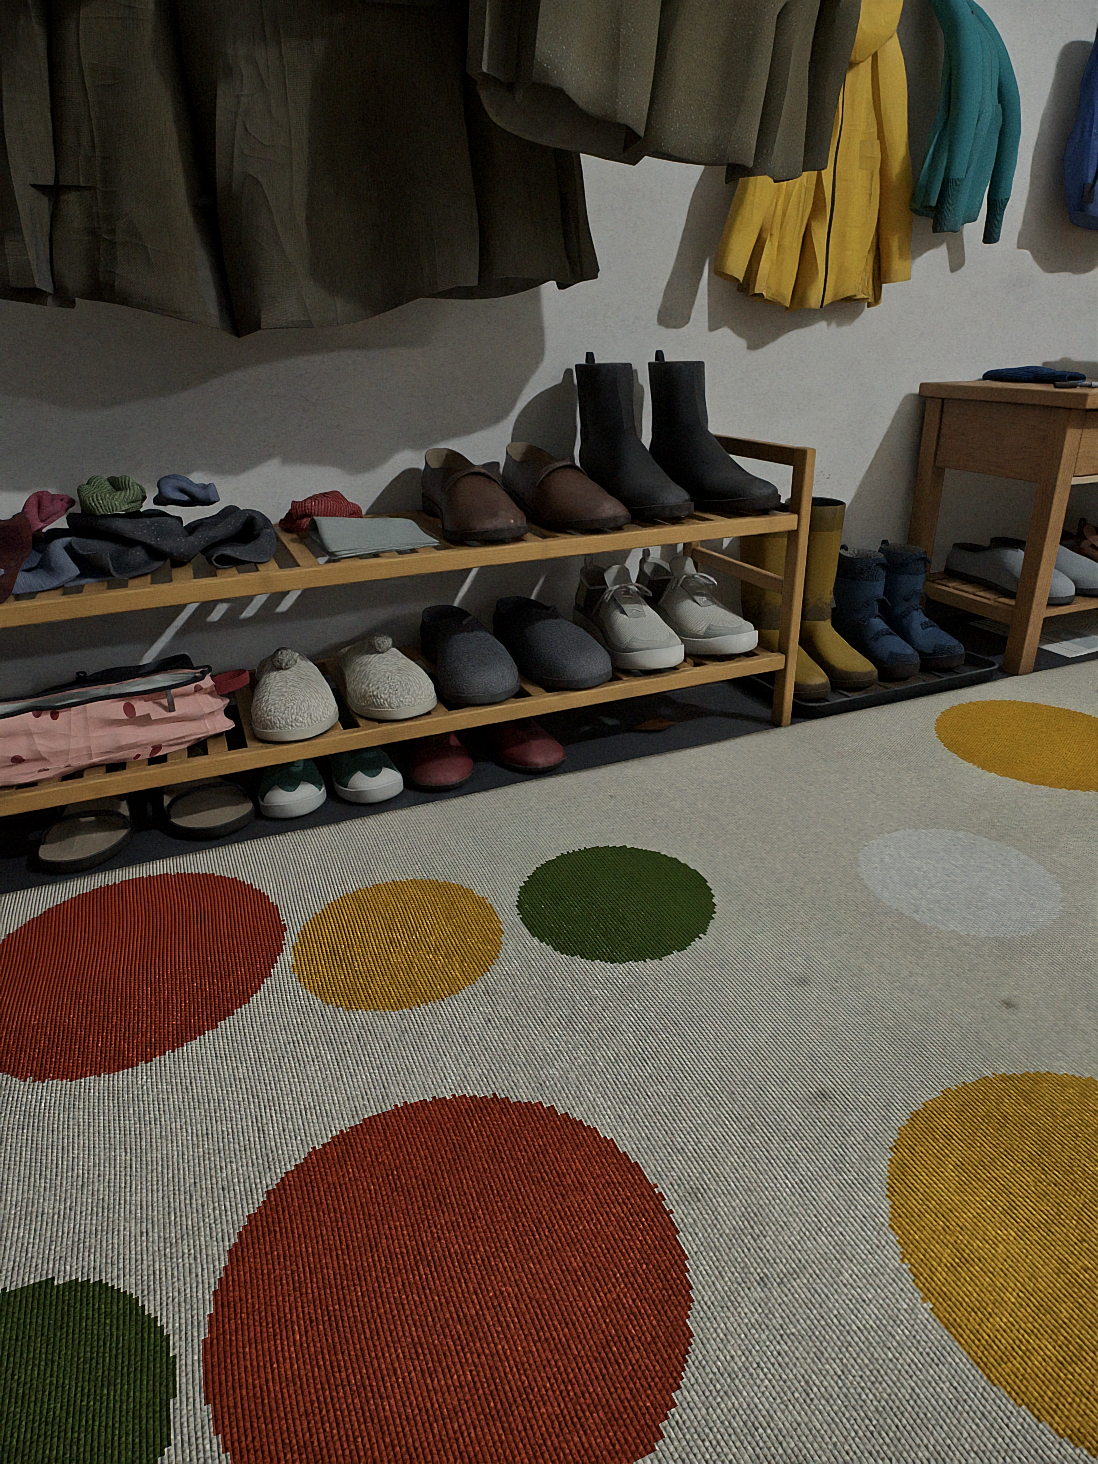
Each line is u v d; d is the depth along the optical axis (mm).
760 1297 514
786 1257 537
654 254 1260
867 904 875
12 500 1056
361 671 1073
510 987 775
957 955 799
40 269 824
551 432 1302
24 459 1045
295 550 1015
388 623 1313
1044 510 1349
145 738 953
